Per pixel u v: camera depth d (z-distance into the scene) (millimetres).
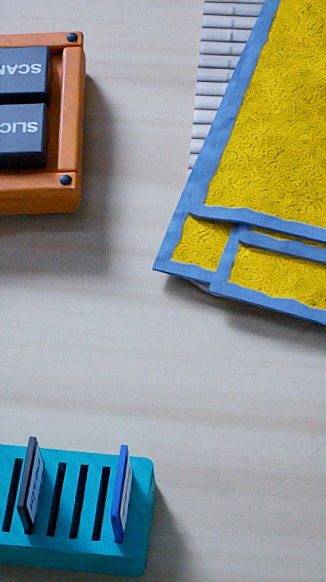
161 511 457
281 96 528
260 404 475
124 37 562
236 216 502
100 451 469
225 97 536
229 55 549
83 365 486
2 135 508
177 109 541
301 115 523
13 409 479
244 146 519
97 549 435
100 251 510
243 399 477
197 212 507
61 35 539
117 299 499
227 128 525
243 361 484
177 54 556
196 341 489
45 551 436
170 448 469
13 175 506
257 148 517
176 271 497
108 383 482
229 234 504
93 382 483
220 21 558
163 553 450
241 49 550
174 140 534
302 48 540
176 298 498
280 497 458
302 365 482
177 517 456
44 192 503
